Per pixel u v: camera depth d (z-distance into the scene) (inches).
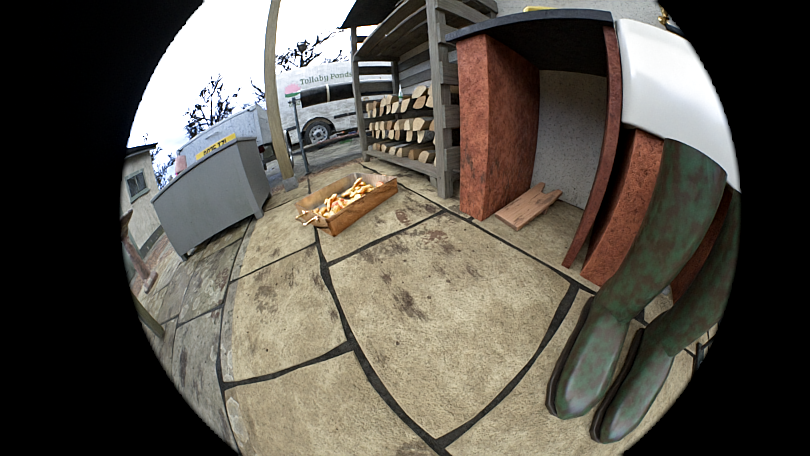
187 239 13.17
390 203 30.22
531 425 3.86
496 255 18.28
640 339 4.55
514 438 3.34
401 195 32.68
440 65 18.62
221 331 6.63
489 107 16.14
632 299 4.73
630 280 5.21
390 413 5.90
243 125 31.85
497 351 9.60
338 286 15.44
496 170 21.36
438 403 6.65
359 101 47.66
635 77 3.56
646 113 4.21
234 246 19.84
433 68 19.74
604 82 12.86
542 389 6.06
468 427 4.90
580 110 18.84
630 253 5.98
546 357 8.14
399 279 16.42
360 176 37.26
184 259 12.18
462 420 5.39
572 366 5.43
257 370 5.57
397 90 53.54
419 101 29.29
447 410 6.15
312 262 18.24
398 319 12.65
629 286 5.17
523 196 25.80
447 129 24.42
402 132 38.44
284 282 15.04
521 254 17.92
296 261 18.19
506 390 6.88
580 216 23.03
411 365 9.24
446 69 19.07
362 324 12.07
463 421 5.31
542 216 24.03
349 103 134.26
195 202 14.48
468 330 11.48
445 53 18.29
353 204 24.52
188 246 13.45
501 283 15.07
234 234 23.33
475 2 15.12
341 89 56.22
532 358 8.51
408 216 26.24
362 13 26.69
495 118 17.42
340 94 57.55
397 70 49.59
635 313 4.44
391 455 2.88
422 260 18.51
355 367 8.73
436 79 20.38
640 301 4.15
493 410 5.70
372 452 2.87
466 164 22.07
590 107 17.13
